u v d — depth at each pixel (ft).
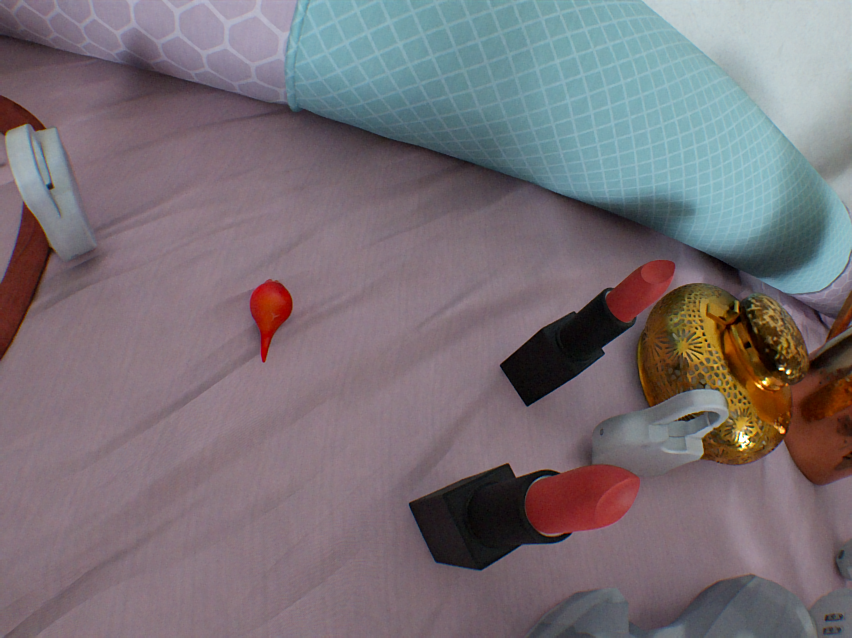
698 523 0.486
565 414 0.518
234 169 0.476
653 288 0.361
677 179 0.735
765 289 1.308
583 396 0.557
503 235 0.699
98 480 0.173
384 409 0.396
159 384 0.266
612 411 0.565
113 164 0.353
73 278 0.254
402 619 0.250
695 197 0.777
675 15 1.010
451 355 0.493
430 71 0.504
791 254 0.996
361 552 0.282
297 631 0.197
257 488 0.270
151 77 0.469
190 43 0.383
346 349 0.403
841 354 0.710
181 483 0.224
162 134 0.426
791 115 1.316
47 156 0.197
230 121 0.517
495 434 0.448
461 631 0.265
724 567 0.445
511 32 0.495
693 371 0.535
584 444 0.500
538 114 0.586
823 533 0.600
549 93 0.564
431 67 0.500
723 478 0.579
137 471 0.201
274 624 0.191
